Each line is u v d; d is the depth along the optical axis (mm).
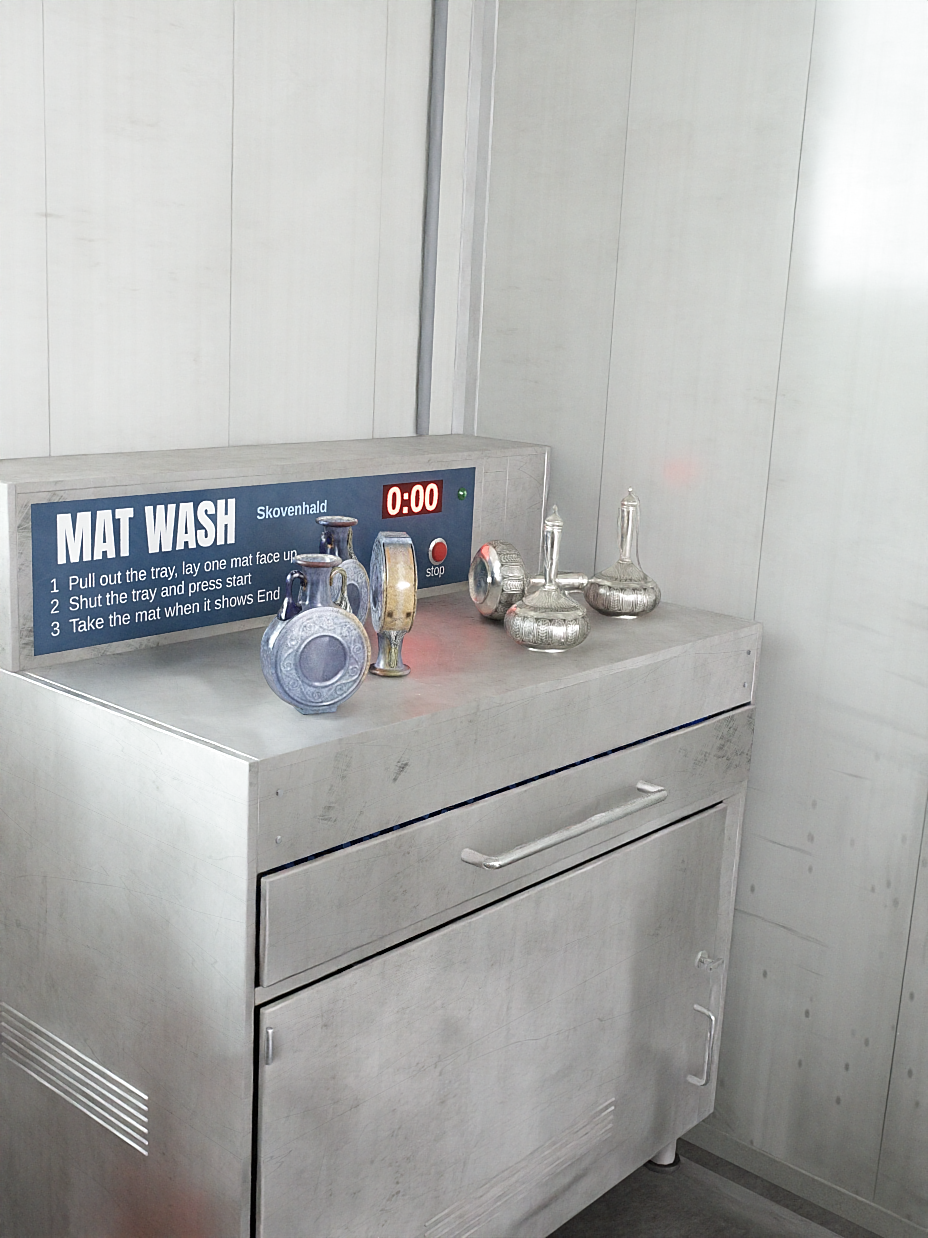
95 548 1680
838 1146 2190
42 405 1851
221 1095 1466
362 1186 1601
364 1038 1554
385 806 1525
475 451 2172
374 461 2009
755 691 2121
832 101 1959
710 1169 2301
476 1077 1733
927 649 1979
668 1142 2159
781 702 2145
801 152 2000
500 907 1704
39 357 1834
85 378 1891
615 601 2049
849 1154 2179
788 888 2184
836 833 2115
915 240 1910
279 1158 1484
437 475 2116
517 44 2297
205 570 1813
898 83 1895
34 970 1685
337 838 1477
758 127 2038
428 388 2366
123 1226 1633
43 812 1621
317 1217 1551
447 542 2163
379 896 1527
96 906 1574
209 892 1430
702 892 2089
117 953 1560
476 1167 1771
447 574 2177
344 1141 1561
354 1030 1538
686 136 2117
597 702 1801
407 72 2229
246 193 2034
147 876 1500
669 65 2119
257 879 1475
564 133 2261
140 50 1860
